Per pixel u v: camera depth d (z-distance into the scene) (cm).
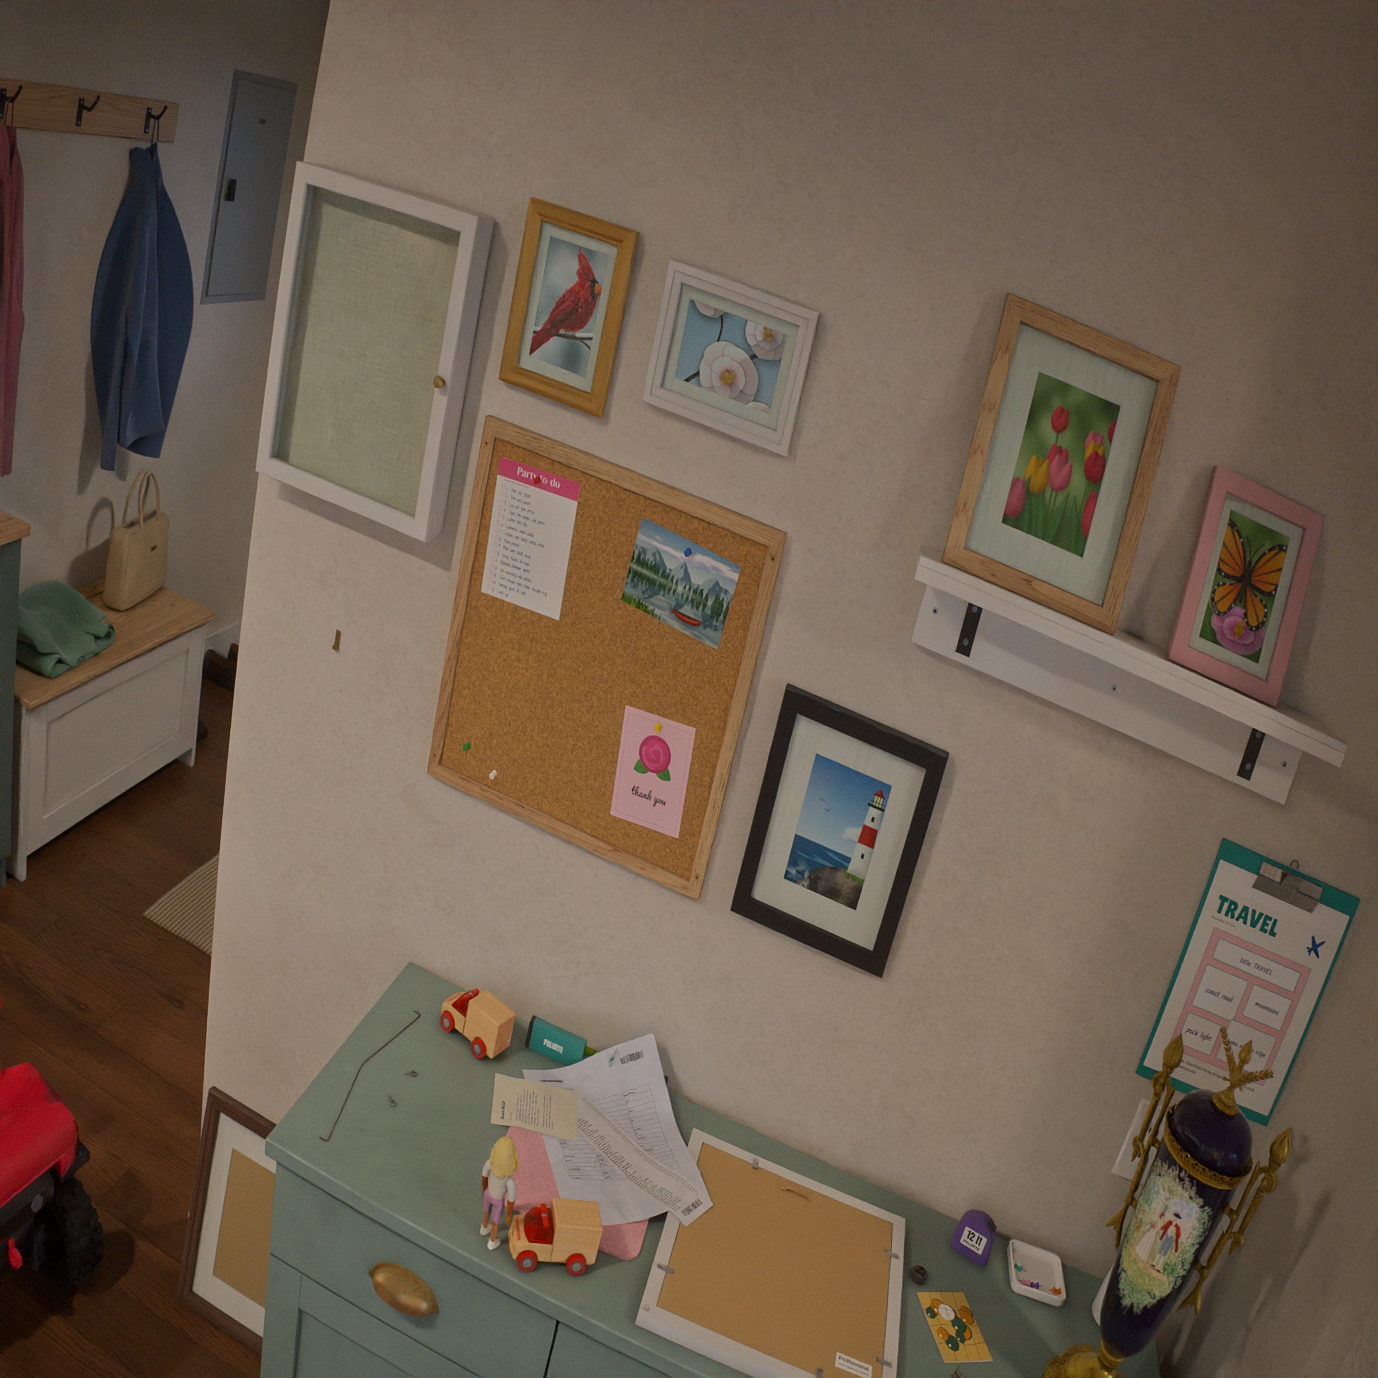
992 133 139.3
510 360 160.3
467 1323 143.6
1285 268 132.9
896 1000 167.6
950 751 157.8
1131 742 150.9
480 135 156.4
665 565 161.3
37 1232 193.7
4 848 286.1
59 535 332.4
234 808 191.6
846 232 146.8
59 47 273.9
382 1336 148.4
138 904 307.6
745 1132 175.2
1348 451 135.3
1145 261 137.7
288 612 180.5
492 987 185.2
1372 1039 133.7
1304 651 142.1
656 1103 171.4
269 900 193.7
